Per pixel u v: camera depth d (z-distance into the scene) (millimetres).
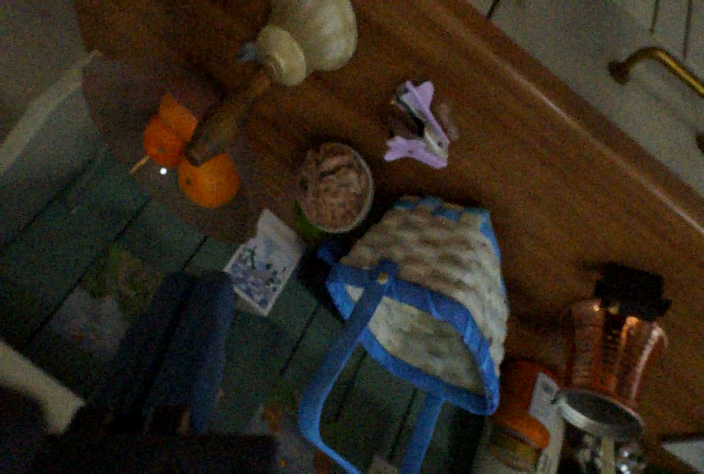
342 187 400
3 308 550
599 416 423
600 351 397
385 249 387
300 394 629
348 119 420
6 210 540
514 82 310
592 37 387
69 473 88
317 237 493
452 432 685
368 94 385
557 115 311
